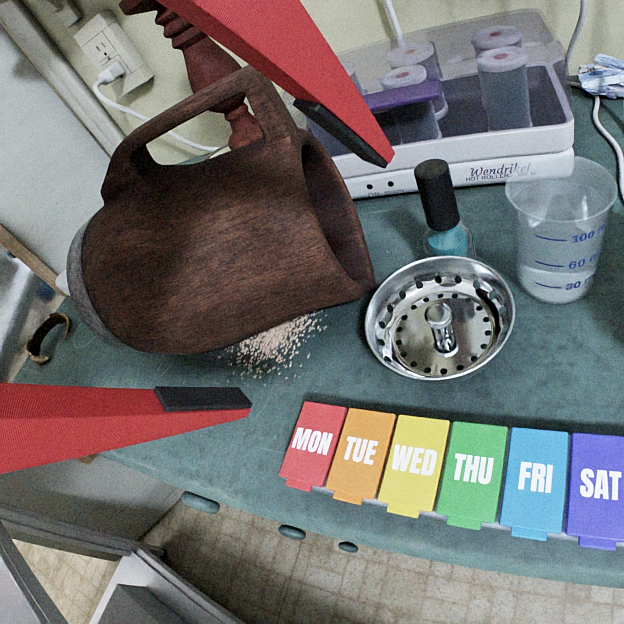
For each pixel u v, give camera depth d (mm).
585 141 267
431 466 158
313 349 257
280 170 181
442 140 256
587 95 301
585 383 171
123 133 594
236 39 61
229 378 272
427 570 788
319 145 231
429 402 202
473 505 141
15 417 69
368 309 217
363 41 388
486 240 251
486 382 195
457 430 162
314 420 195
